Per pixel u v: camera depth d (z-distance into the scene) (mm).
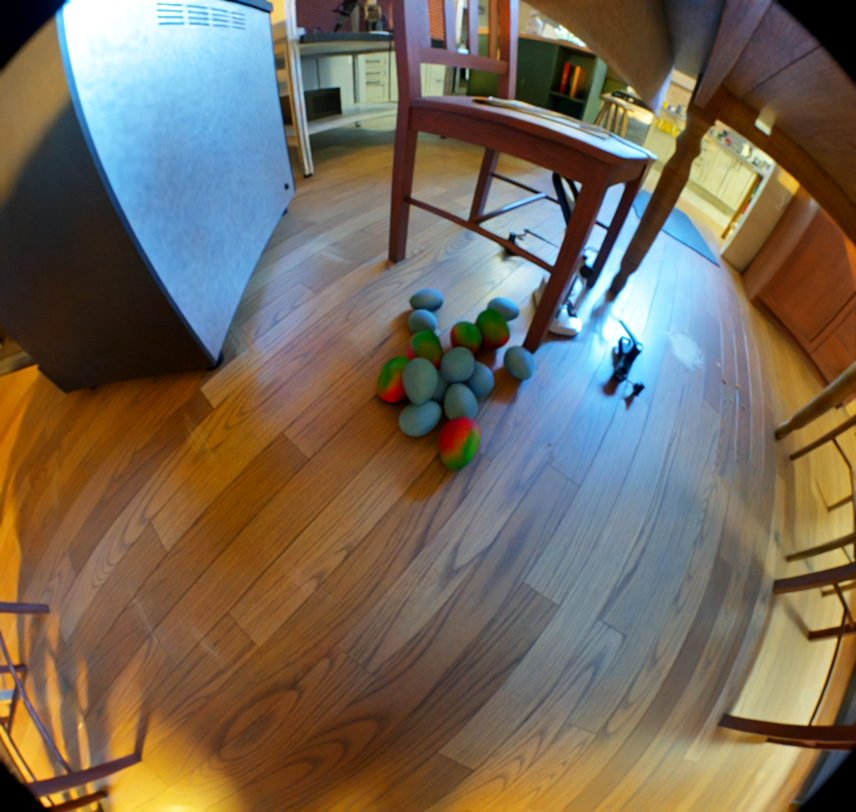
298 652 373
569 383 634
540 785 246
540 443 564
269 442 540
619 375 656
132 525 430
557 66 926
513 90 501
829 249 408
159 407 560
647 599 418
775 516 475
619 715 308
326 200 1018
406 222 694
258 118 522
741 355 765
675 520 490
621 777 223
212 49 213
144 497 462
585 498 515
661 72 202
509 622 413
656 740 257
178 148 288
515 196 1110
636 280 873
